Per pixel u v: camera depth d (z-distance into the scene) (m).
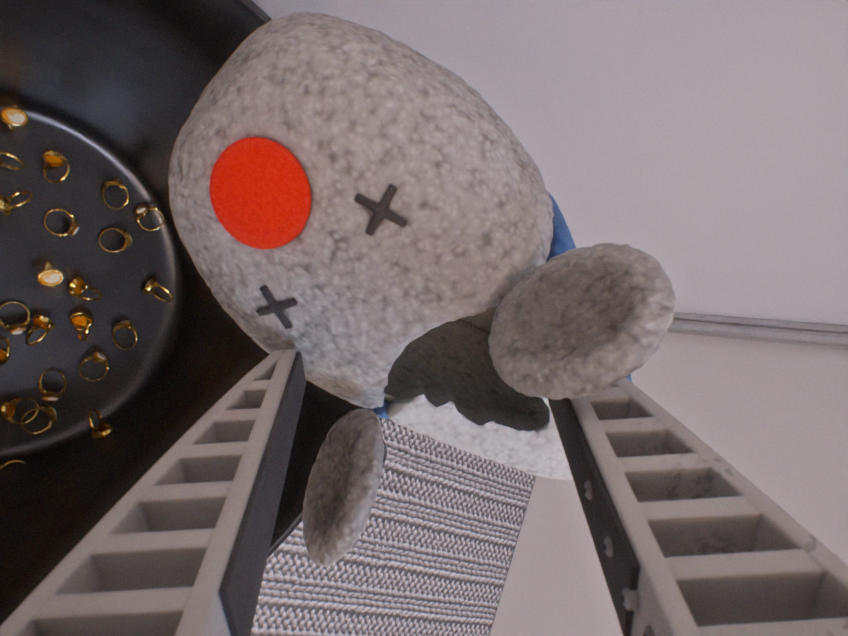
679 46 0.359
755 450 0.689
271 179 0.127
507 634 0.809
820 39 0.322
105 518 0.096
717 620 0.085
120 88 0.411
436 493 0.746
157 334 0.521
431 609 0.755
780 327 0.701
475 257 0.133
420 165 0.126
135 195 0.503
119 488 0.423
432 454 0.737
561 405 0.123
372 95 0.125
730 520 0.091
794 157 0.420
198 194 0.136
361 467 0.136
